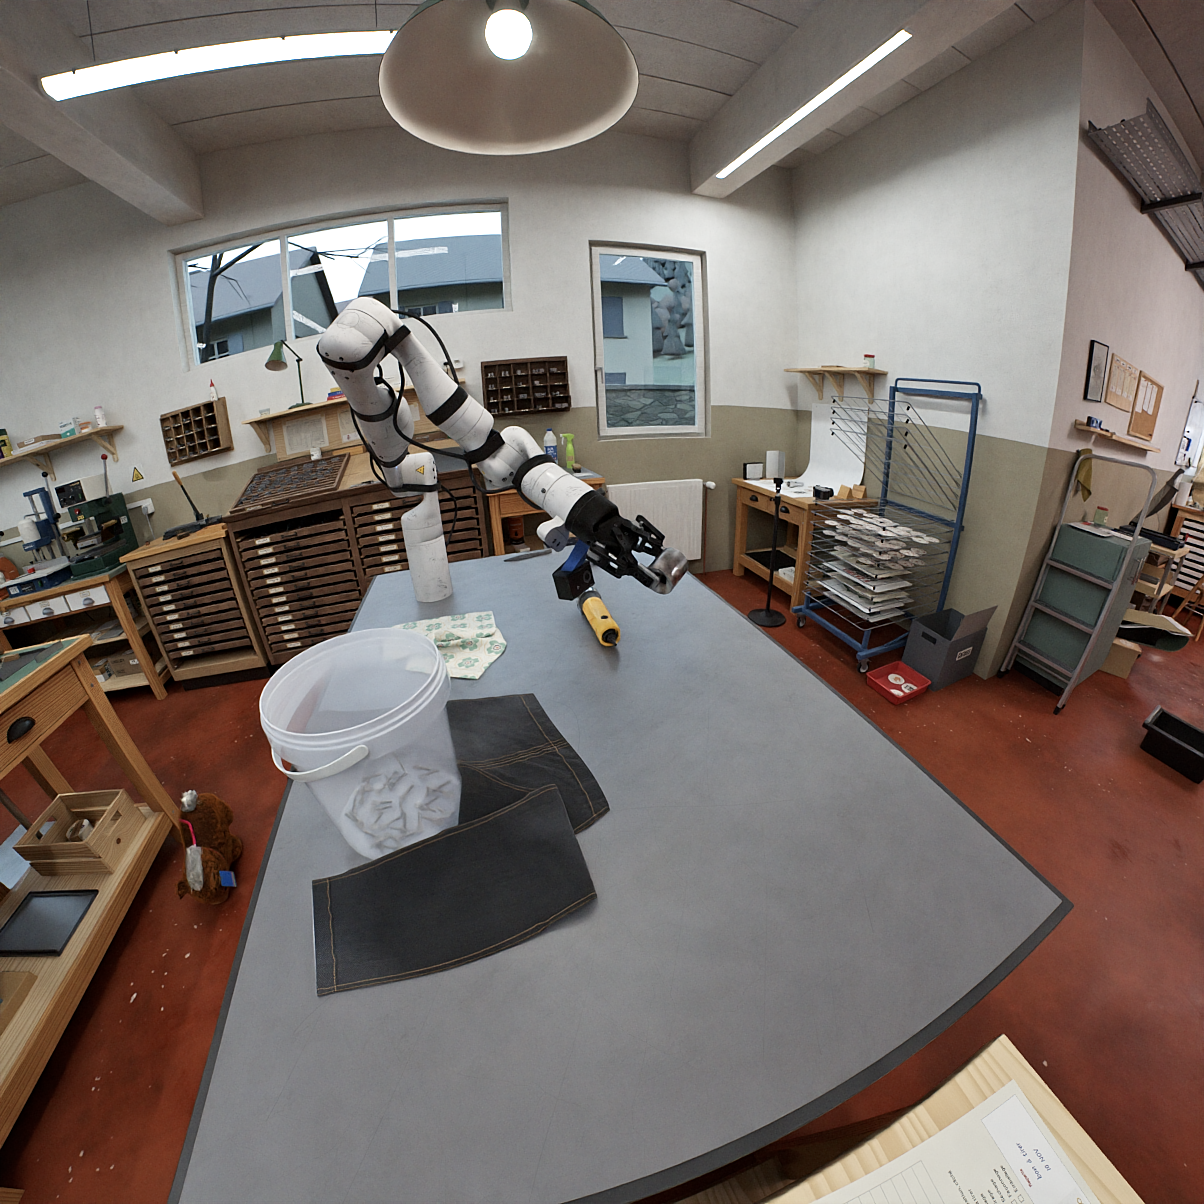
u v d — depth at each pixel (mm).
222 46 694
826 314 2605
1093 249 1084
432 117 412
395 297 2243
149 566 1914
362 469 2242
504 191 2052
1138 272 1214
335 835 425
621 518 705
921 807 419
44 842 846
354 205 1839
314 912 332
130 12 598
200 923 962
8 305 1283
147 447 1989
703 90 1572
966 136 1220
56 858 802
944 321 1779
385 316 500
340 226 1947
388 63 290
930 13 681
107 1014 640
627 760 544
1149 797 1092
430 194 1943
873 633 2573
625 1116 199
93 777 1438
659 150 2123
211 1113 162
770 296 2771
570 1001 281
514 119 460
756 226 2506
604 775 523
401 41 274
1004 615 1855
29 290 1307
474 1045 244
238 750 1753
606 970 306
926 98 1285
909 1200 140
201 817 1106
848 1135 303
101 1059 545
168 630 2000
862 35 876
